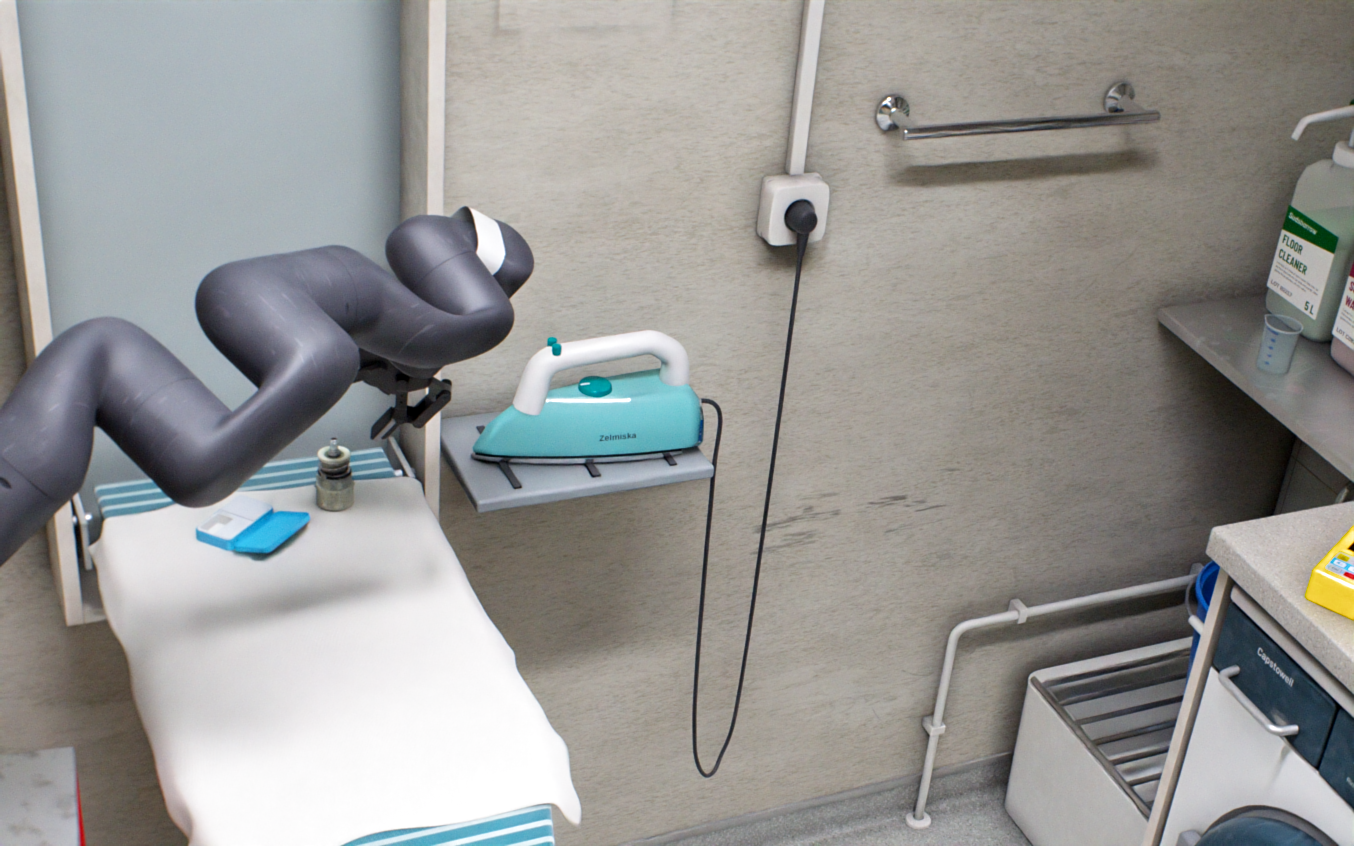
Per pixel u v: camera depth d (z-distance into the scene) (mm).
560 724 2790
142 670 1945
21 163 1898
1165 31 2611
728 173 2414
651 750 2904
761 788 3063
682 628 2798
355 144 2159
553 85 2240
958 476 2888
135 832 2546
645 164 2353
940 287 2673
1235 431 3121
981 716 3217
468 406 2425
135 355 1573
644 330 2485
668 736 2905
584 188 2332
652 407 2372
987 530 2980
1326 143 2864
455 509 2501
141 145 2049
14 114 1869
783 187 2420
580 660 2741
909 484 2851
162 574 2073
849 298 2610
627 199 2368
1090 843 3065
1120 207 2745
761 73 2358
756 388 2621
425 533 2197
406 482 2281
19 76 1853
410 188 2172
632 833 2983
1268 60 2723
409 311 1744
